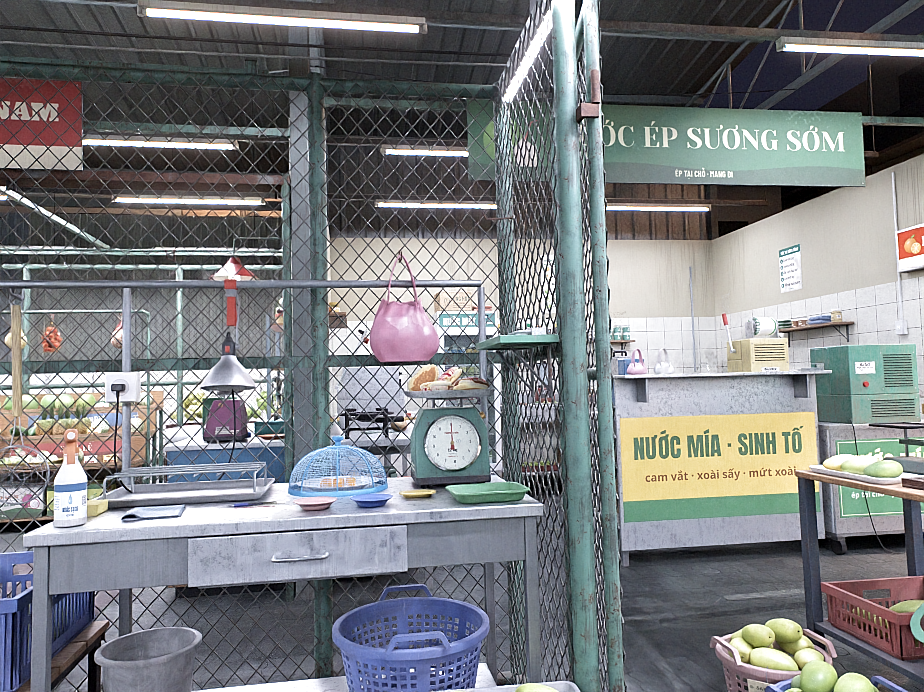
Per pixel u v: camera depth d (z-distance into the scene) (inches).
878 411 164.53
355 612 79.98
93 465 219.65
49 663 60.38
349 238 272.83
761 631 85.57
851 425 162.40
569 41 66.94
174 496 71.61
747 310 271.36
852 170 160.92
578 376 64.99
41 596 59.92
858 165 161.24
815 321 222.87
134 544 61.49
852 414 163.54
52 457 224.66
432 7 252.57
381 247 274.61
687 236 297.52
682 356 291.76
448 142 189.49
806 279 236.29
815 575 95.10
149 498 71.11
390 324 86.09
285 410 139.48
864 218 209.69
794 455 162.65
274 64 284.23
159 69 88.66
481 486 72.88
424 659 68.22
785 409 163.05
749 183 156.66
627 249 290.90
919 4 194.30
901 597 95.55
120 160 368.68
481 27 260.39
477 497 67.25
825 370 158.79
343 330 270.20
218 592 143.11
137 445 233.48
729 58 286.76
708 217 300.35
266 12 118.94
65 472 62.25
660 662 103.33
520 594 91.23
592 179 66.13
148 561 61.59
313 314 89.46
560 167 66.53
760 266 262.38
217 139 179.71
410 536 65.30
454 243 279.37
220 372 80.35
